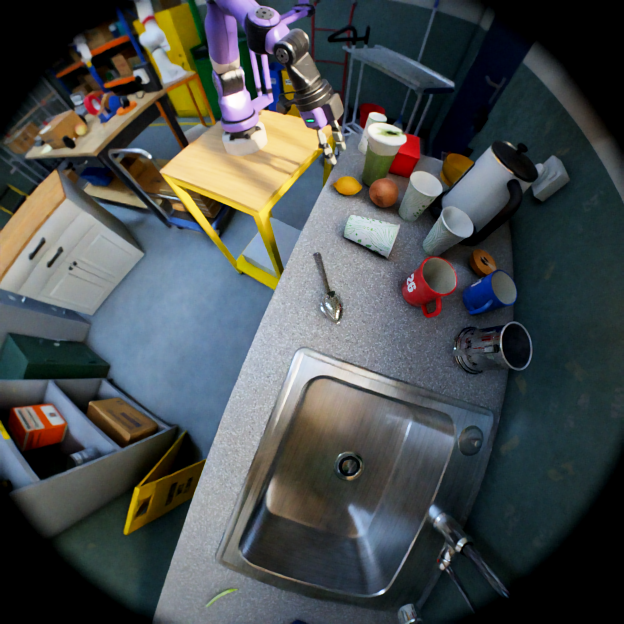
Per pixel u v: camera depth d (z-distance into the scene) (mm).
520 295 393
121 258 1337
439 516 282
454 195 399
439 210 434
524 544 158
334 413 511
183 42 1224
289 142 563
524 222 416
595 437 147
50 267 887
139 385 1218
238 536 286
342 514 430
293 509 437
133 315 1362
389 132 364
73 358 1004
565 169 279
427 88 731
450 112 1203
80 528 416
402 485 400
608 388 153
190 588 241
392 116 1811
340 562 320
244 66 1393
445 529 251
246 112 446
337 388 529
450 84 774
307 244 455
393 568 267
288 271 438
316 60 1373
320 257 443
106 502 588
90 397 1044
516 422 295
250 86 1617
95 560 346
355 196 494
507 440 296
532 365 308
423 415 449
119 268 1372
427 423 431
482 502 274
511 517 205
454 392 360
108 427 832
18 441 458
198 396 1205
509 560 160
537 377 287
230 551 275
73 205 828
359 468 467
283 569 276
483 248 451
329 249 451
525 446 253
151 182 1437
